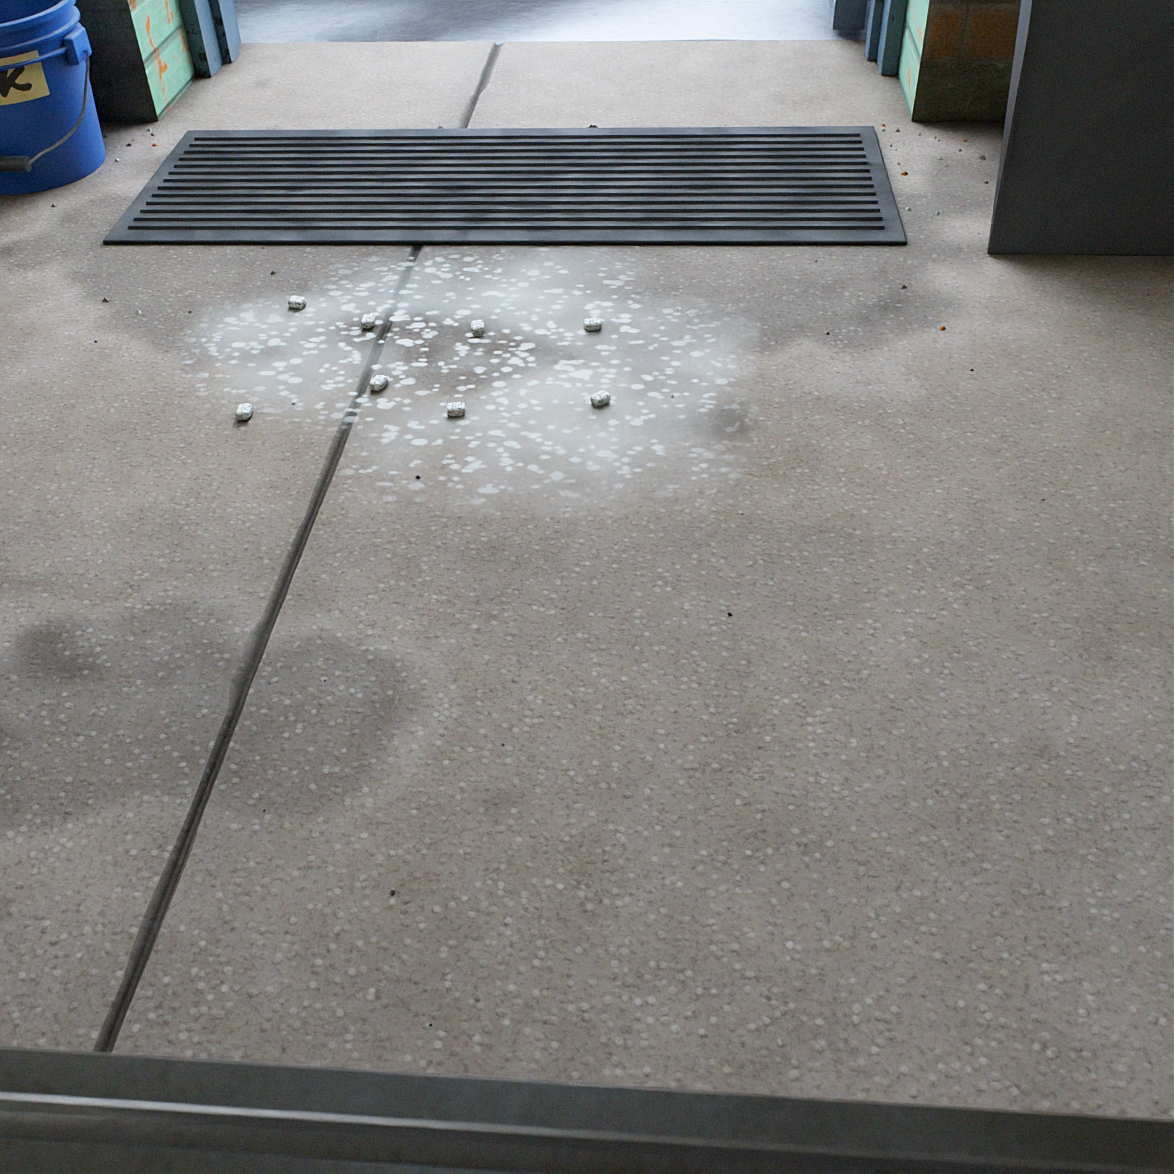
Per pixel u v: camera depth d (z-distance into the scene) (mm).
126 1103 377
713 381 1072
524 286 1211
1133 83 1148
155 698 811
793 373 1077
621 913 676
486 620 855
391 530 933
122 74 1529
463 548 915
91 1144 368
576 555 904
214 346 1146
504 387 1076
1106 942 653
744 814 724
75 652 846
